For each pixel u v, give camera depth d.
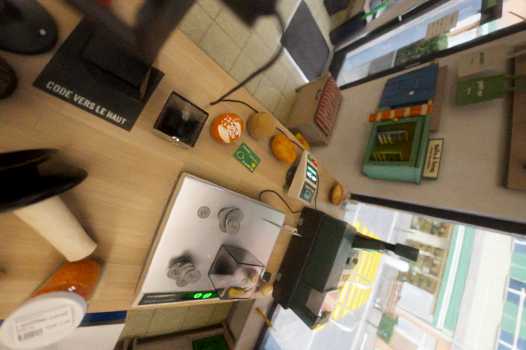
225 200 0.319
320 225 0.562
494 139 0.708
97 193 0.258
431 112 0.869
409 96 0.980
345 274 0.676
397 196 0.951
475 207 0.680
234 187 0.438
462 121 0.830
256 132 0.401
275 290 0.580
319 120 1.337
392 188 0.990
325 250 0.511
